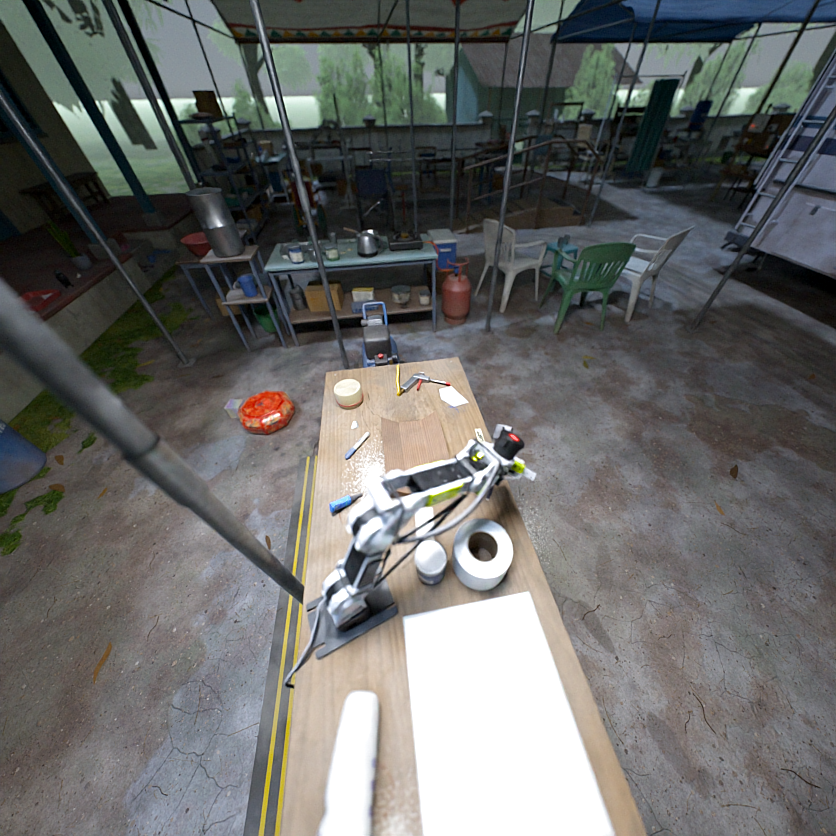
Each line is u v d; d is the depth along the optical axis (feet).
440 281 12.204
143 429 1.485
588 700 2.234
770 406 7.956
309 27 21.885
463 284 9.978
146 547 5.677
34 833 3.482
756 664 4.415
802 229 10.450
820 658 4.452
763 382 8.600
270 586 5.200
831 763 3.762
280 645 4.624
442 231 11.952
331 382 4.732
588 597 5.025
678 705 4.132
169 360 9.695
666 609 4.894
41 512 6.187
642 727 3.995
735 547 5.536
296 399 8.373
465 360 9.488
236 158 16.804
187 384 8.875
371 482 1.834
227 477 6.695
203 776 3.758
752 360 9.293
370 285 13.270
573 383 8.680
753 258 14.770
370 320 6.692
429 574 2.536
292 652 4.560
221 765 3.818
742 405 7.995
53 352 1.132
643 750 3.857
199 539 5.766
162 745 3.942
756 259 14.246
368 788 1.803
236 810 3.576
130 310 11.957
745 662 4.431
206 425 7.758
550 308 11.666
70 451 7.247
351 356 9.708
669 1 20.389
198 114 13.746
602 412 7.887
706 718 4.044
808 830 3.426
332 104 33.432
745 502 6.131
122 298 11.866
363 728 1.968
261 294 9.080
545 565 5.371
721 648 4.545
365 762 1.865
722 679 4.308
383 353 6.538
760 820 3.477
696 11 19.548
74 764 3.839
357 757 1.868
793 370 8.943
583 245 16.302
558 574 5.269
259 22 4.631
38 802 3.635
